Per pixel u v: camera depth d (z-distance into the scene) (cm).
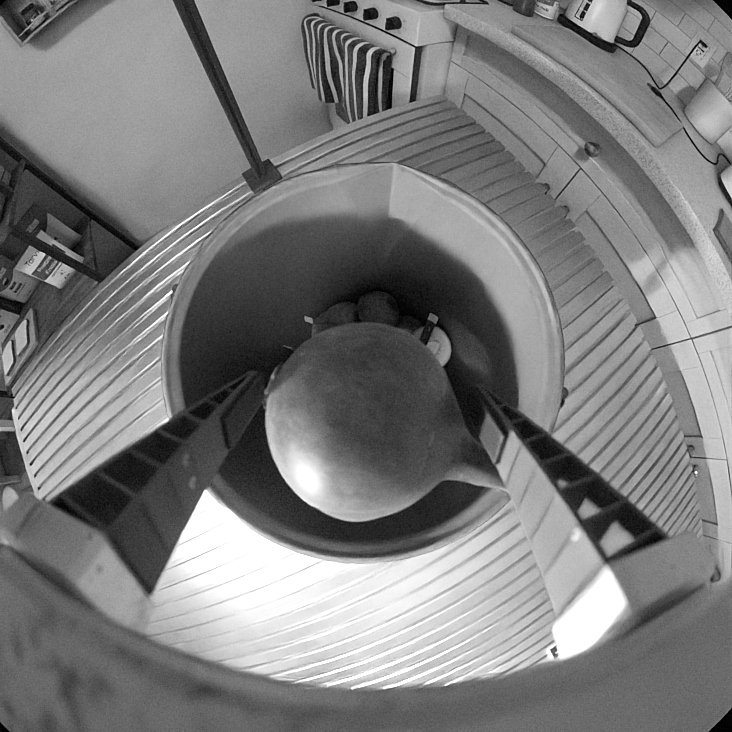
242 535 42.1
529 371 20.0
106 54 36.1
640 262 47.1
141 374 46.6
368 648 38.3
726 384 34.9
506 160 49.7
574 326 44.6
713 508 42.7
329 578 40.7
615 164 39.4
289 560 41.2
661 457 40.5
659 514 38.7
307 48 68.0
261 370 33.6
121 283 48.8
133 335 47.1
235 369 27.4
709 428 42.0
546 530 5.1
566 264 46.2
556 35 30.5
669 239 37.4
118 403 45.5
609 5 19.5
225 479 17.9
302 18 60.3
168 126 75.2
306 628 39.2
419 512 19.8
